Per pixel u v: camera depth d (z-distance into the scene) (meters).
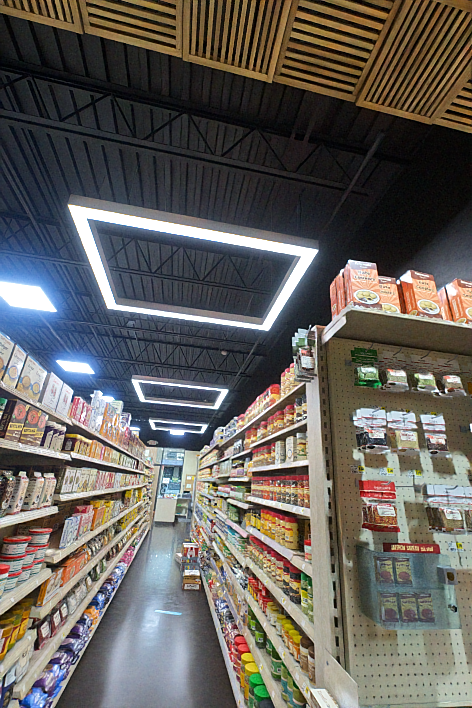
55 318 4.712
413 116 1.735
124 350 7.270
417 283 1.366
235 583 3.040
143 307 3.578
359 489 1.112
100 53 2.150
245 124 2.476
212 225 2.420
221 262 4.169
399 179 2.823
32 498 1.602
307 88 1.664
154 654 2.841
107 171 2.991
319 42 1.493
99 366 8.334
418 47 1.469
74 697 2.230
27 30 2.060
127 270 3.513
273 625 2.023
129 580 4.835
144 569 5.470
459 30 1.407
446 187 2.246
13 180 2.561
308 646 1.533
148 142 2.161
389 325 1.328
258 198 3.160
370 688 0.970
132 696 2.278
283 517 2.059
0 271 4.656
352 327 1.363
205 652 2.929
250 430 3.458
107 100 2.416
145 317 5.641
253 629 2.435
